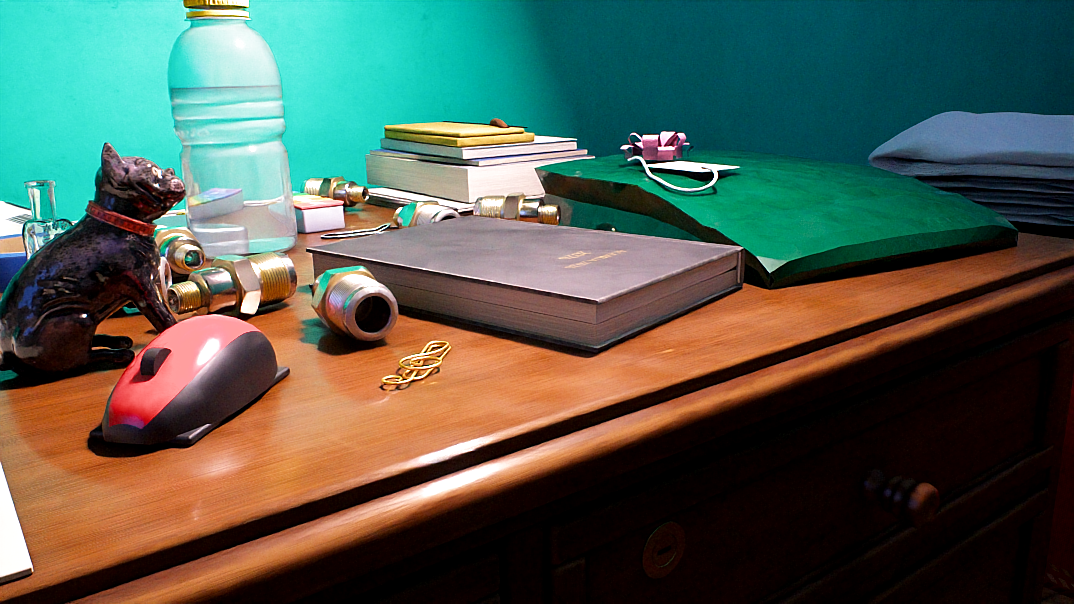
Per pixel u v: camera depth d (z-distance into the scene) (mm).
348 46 1055
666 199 635
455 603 338
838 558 517
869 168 753
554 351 438
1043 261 605
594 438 358
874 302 512
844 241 575
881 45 1710
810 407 461
